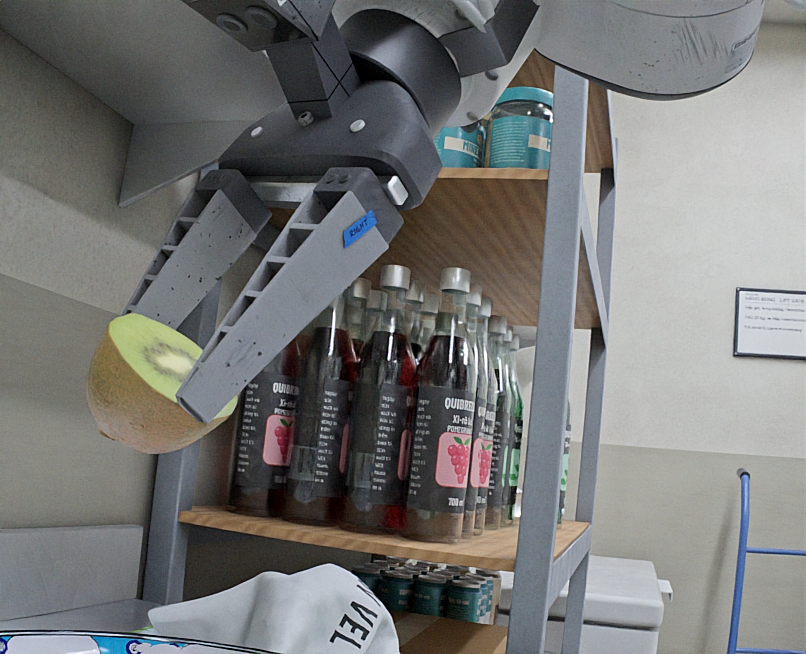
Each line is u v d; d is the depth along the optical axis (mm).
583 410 2671
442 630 1171
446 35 335
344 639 631
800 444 2462
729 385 2559
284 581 643
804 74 2671
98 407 272
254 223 349
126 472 882
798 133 2641
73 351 787
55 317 758
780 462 2469
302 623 608
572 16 376
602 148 1628
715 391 2567
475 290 1035
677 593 2479
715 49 354
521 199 940
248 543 1180
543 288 841
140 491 909
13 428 707
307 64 314
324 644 626
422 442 918
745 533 2215
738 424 2528
